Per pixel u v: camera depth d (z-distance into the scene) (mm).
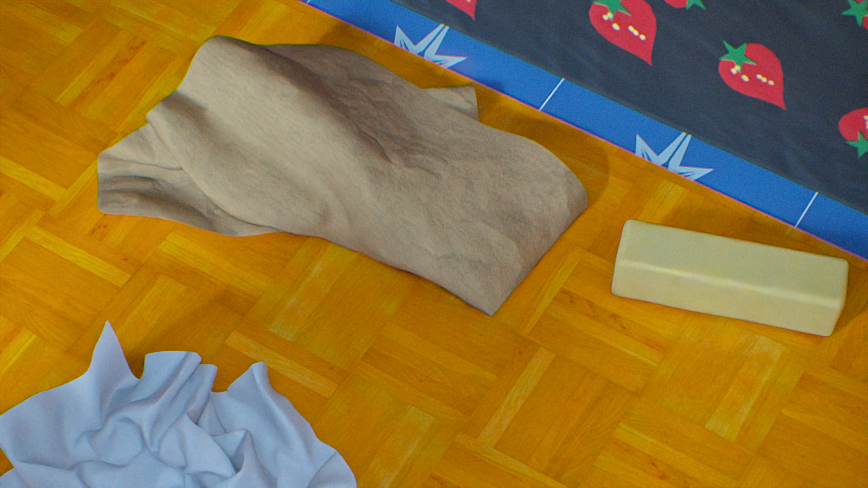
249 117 823
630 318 818
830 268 794
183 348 810
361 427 786
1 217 852
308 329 815
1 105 891
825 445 780
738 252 798
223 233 842
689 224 847
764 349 808
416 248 800
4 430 755
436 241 801
